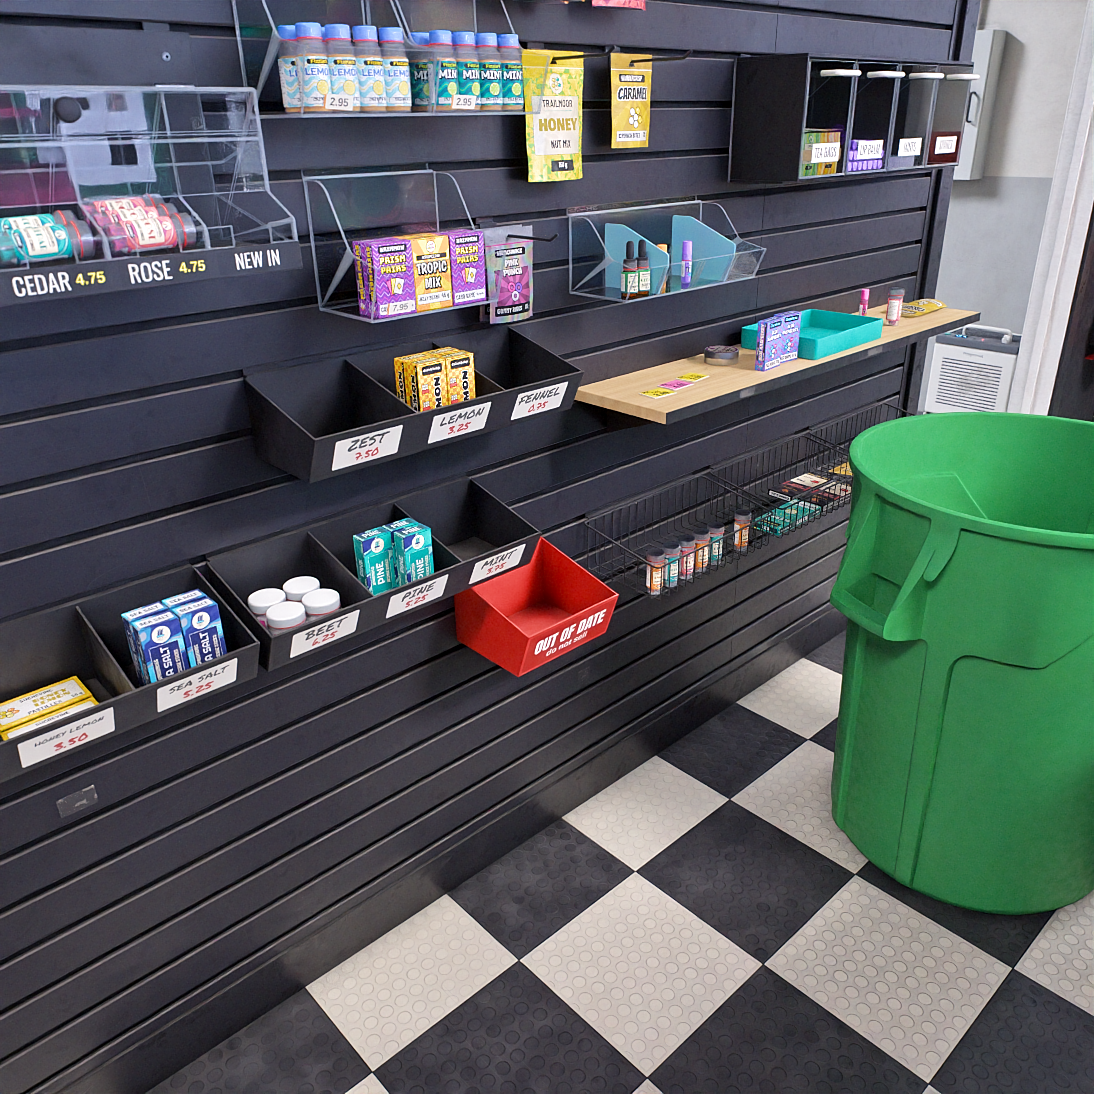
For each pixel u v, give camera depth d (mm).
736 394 1535
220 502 1187
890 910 1679
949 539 1388
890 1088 1372
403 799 1583
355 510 1341
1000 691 1462
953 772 1564
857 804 1774
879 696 1640
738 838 1854
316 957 1548
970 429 1842
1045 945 1602
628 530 1787
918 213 2185
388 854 1599
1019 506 1879
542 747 1811
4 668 1061
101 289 837
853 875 1758
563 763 1898
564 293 1486
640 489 1774
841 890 1724
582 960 1591
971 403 3655
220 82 1033
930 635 1484
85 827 1193
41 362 995
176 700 1063
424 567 1282
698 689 2150
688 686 2146
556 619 1608
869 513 1517
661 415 1432
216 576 1183
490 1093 1376
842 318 1914
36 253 802
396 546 1262
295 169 1124
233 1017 1461
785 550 2266
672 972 1566
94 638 1070
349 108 1010
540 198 1394
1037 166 3512
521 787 1826
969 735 1520
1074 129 2940
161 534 1145
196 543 1180
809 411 2116
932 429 1833
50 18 921
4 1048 1209
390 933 1652
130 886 1265
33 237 797
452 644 1551
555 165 1336
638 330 1634
